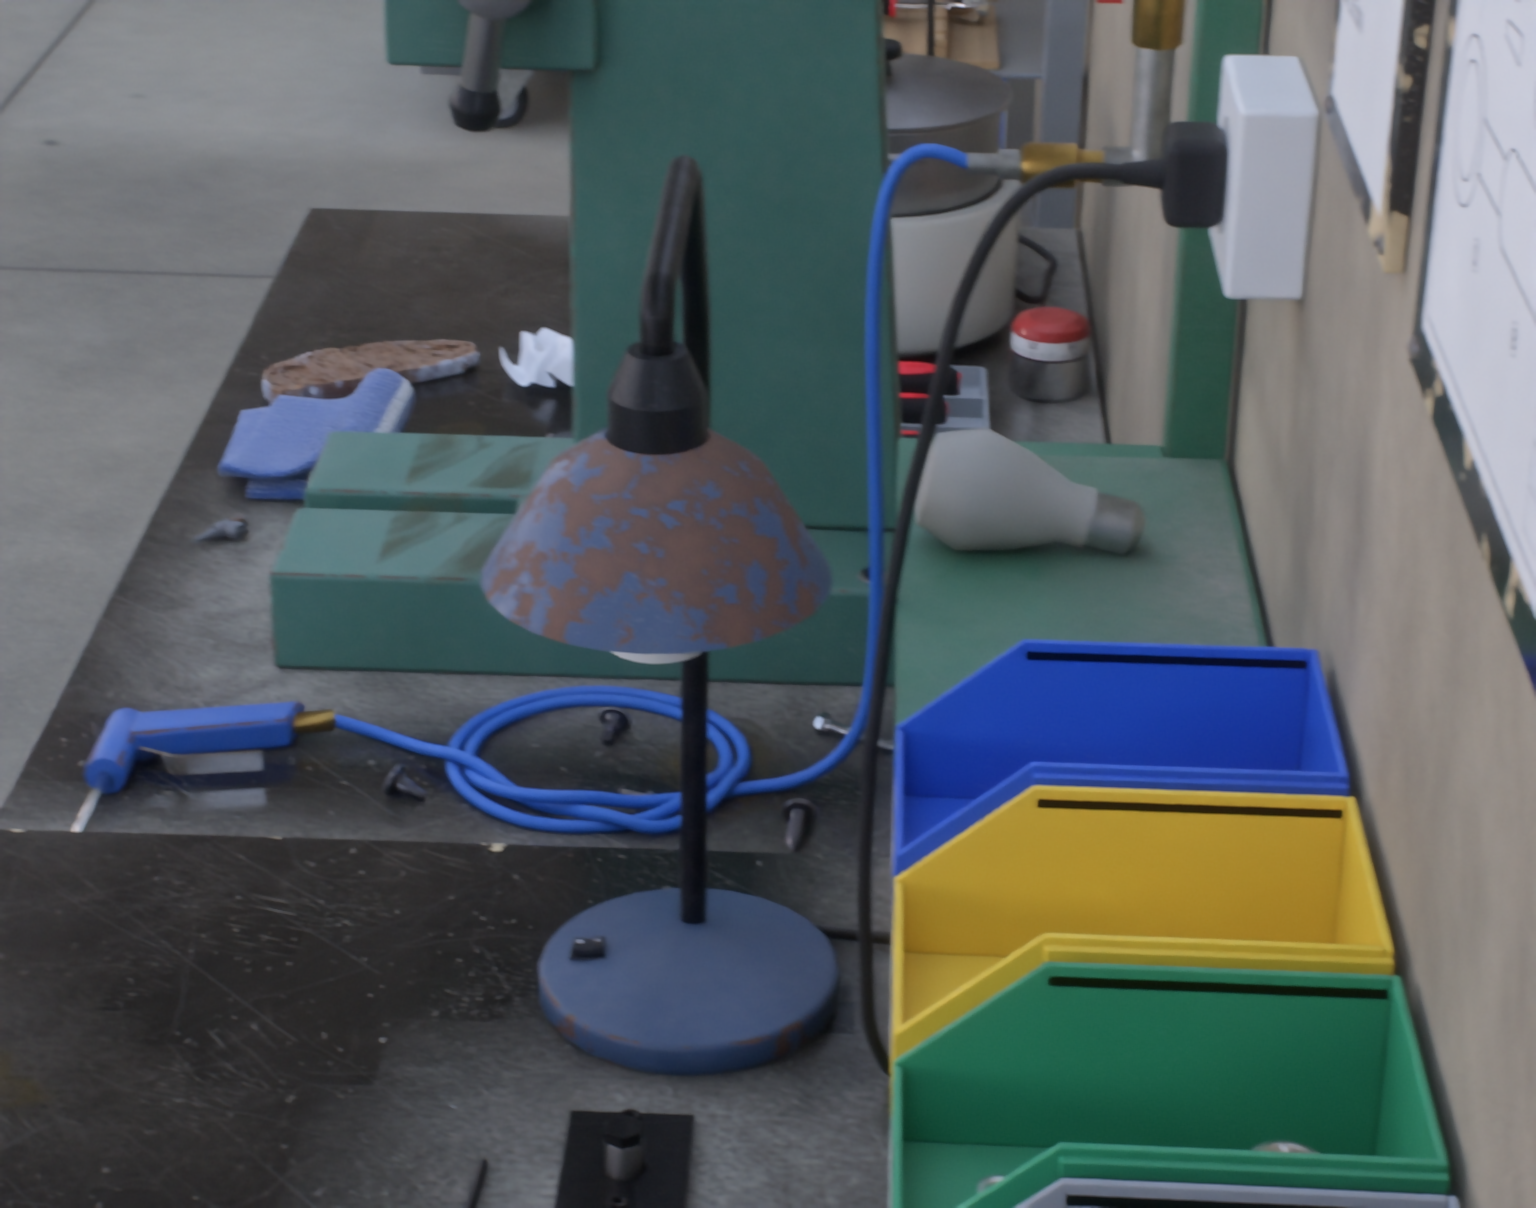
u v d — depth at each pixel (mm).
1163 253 2120
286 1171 1563
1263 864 1204
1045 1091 1107
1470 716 1004
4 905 1778
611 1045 1640
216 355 4832
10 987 1705
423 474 2262
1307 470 1390
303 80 6085
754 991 1667
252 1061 1646
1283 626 1454
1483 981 973
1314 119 1384
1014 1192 1001
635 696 2108
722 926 1717
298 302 2759
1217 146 1418
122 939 1748
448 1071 1640
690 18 2045
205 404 4661
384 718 2086
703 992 1663
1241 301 1660
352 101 5974
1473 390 969
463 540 2165
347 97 5995
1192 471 1652
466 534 2173
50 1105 1610
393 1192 1549
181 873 1811
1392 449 1167
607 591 1282
